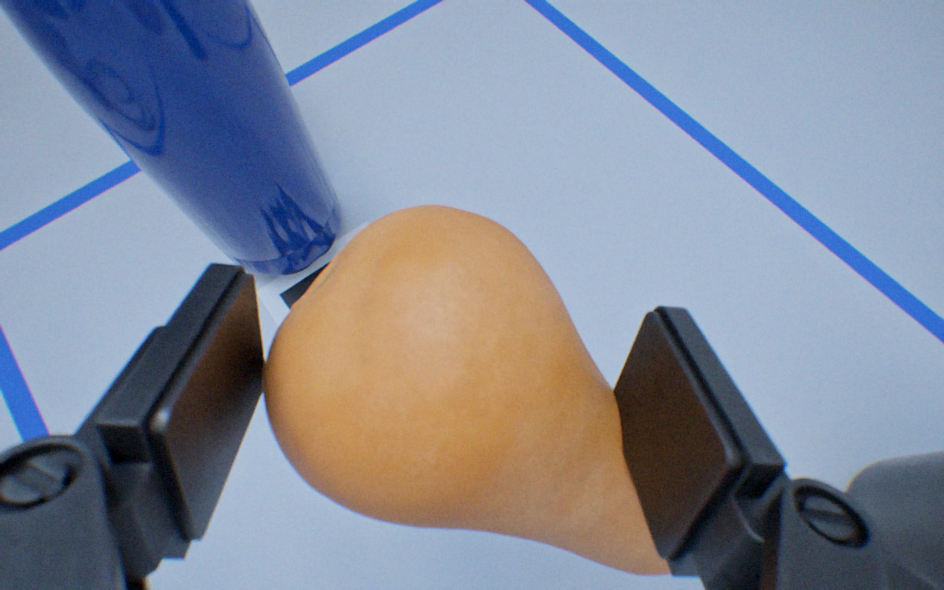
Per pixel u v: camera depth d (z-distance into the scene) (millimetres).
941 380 264
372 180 318
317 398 84
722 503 77
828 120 331
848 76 345
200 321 79
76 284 292
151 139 175
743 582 75
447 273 86
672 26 366
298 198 234
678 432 88
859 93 339
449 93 344
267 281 291
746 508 74
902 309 279
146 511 67
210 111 172
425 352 81
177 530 77
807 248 295
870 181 312
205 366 76
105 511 56
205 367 76
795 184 312
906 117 331
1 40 370
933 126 328
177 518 76
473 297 85
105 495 59
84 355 276
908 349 271
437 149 326
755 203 307
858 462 249
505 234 101
